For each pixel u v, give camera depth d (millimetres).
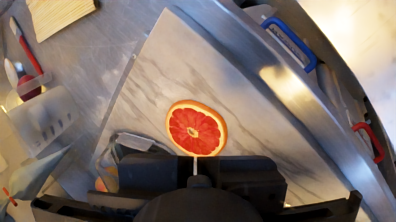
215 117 250
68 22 321
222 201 67
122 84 321
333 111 219
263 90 222
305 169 232
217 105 248
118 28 289
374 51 218
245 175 94
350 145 210
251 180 88
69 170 632
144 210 71
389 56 208
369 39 216
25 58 507
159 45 245
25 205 498
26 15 404
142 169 98
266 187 85
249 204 74
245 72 223
